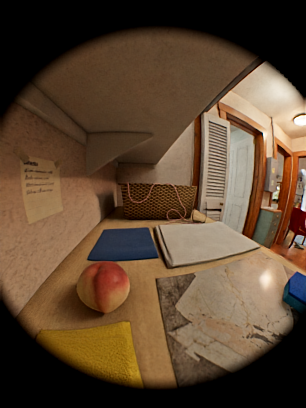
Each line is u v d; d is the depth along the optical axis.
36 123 0.104
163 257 0.265
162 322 0.108
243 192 1.429
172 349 0.071
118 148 0.309
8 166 0.075
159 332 0.093
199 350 0.066
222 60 0.059
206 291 0.157
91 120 0.210
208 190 0.881
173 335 0.088
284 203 1.436
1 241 0.065
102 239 0.324
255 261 0.216
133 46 0.053
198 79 0.100
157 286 0.173
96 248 0.271
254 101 0.779
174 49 0.058
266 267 0.185
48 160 0.159
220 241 0.327
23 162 0.100
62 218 0.221
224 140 0.799
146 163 0.831
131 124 0.255
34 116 0.094
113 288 0.108
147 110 0.194
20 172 0.098
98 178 0.467
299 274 0.108
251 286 0.146
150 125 0.264
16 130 0.072
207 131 0.746
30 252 0.115
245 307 0.109
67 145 0.214
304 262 0.864
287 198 1.393
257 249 0.270
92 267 0.127
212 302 0.133
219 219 0.976
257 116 0.899
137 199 0.515
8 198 0.081
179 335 0.088
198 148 0.834
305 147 0.891
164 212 0.561
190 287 0.170
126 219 0.551
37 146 0.123
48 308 0.086
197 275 0.199
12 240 0.084
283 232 1.474
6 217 0.077
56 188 0.196
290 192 1.337
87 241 0.306
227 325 0.090
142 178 0.876
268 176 1.073
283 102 0.558
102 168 0.509
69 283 0.146
